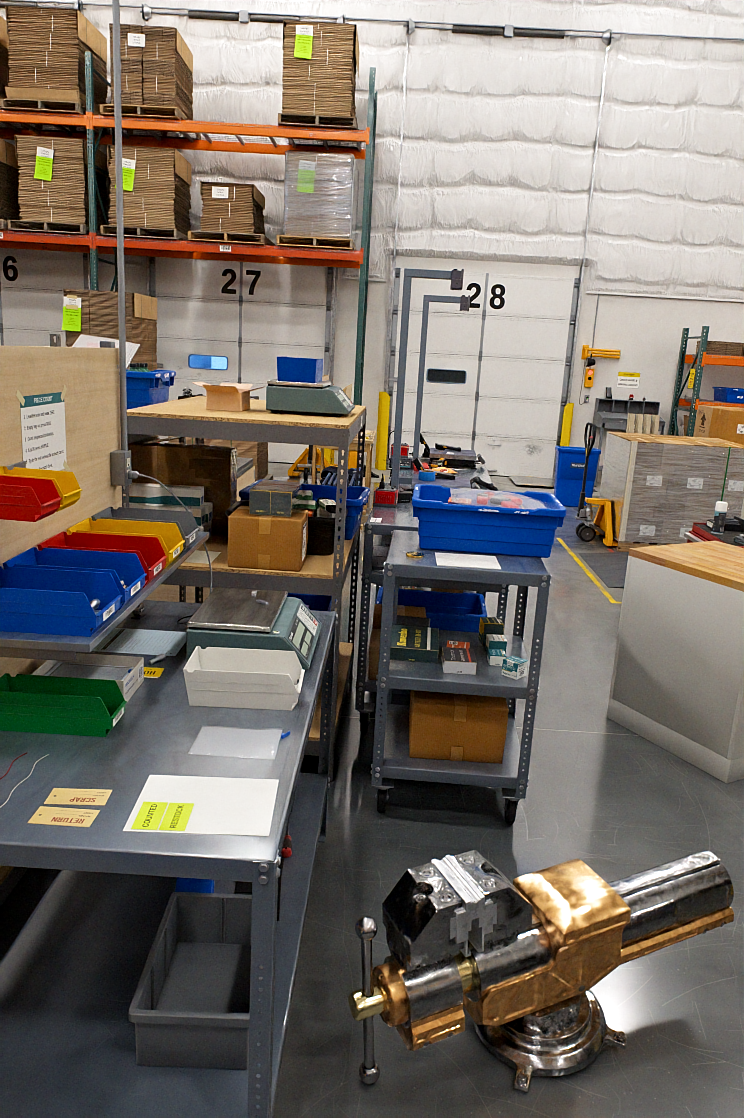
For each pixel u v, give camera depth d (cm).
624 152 1205.6
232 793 173.4
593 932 216.0
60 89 1072.9
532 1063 215.6
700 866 241.2
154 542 234.4
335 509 356.2
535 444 1311.0
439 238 1235.7
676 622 395.1
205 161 1216.9
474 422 1304.5
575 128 1193.7
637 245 1234.2
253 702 214.1
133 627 269.6
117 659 226.4
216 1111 173.7
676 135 1194.6
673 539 827.0
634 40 1163.9
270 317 1273.7
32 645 178.6
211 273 1260.0
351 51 1059.6
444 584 377.3
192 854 152.2
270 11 1166.1
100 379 260.5
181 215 1154.0
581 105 1188.7
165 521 256.0
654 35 1158.0
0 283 1270.9
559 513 317.7
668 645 400.4
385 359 1289.9
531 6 1161.4
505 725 327.7
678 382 1275.1
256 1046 161.7
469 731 328.9
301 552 339.4
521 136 1200.4
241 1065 183.4
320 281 1258.8
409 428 1309.6
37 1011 196.5
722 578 370.7
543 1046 218.1
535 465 1319.2
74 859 152.7
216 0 1166.9
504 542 325.5
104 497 270.8
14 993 201.5
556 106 1188.8
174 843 155.1
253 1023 160.4
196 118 1203.2
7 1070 180.4
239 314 1273.3
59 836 155.2
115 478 275.4
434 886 204.5
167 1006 199.5
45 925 225.2
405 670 322.1
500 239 1234.6
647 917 228.9
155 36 1054.4
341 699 394.1
